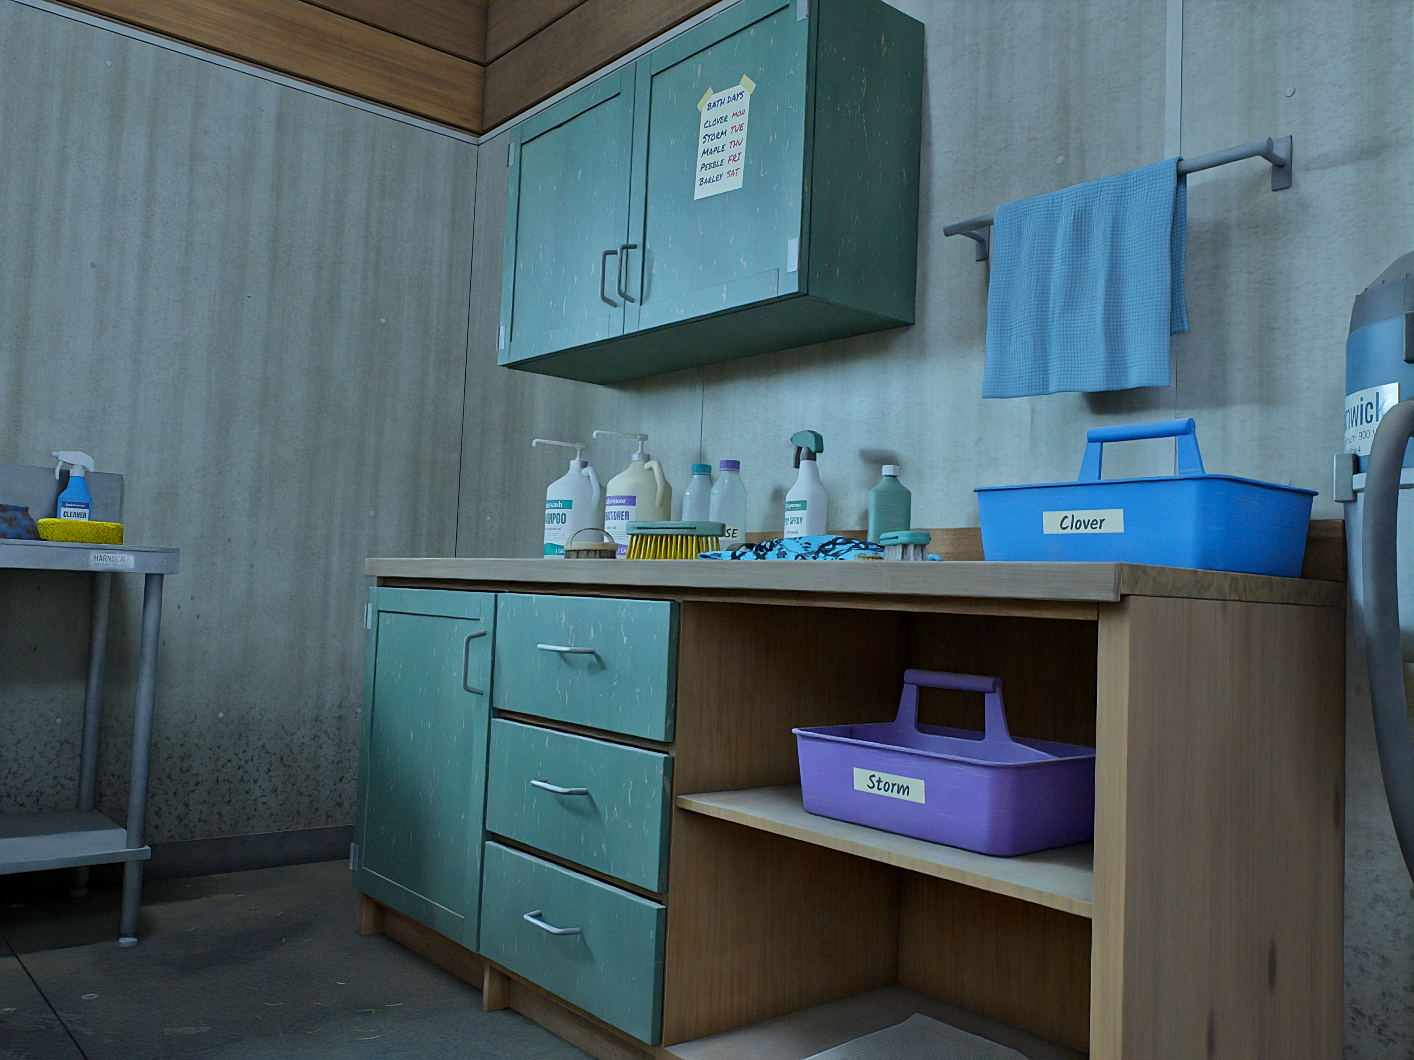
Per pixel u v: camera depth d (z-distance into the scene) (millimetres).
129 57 3155
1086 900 1314
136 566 2588
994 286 2051
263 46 3398
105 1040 2067
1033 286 1983
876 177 2258
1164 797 1329
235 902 2971
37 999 2249
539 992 2142
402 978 2454
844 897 2130
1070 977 1940
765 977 2001
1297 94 1772
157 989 2330
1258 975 1465
